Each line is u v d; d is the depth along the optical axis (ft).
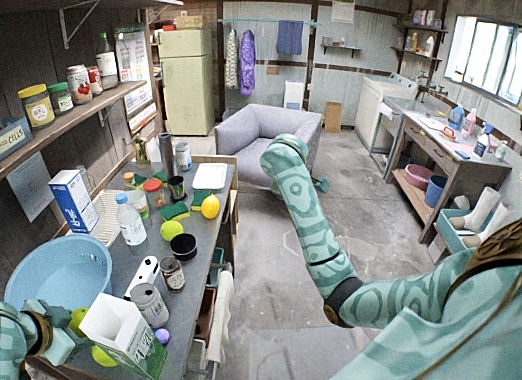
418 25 7.930
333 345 4.116
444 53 7.037
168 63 9.290
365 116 10.784
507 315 0.211
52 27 1.942
